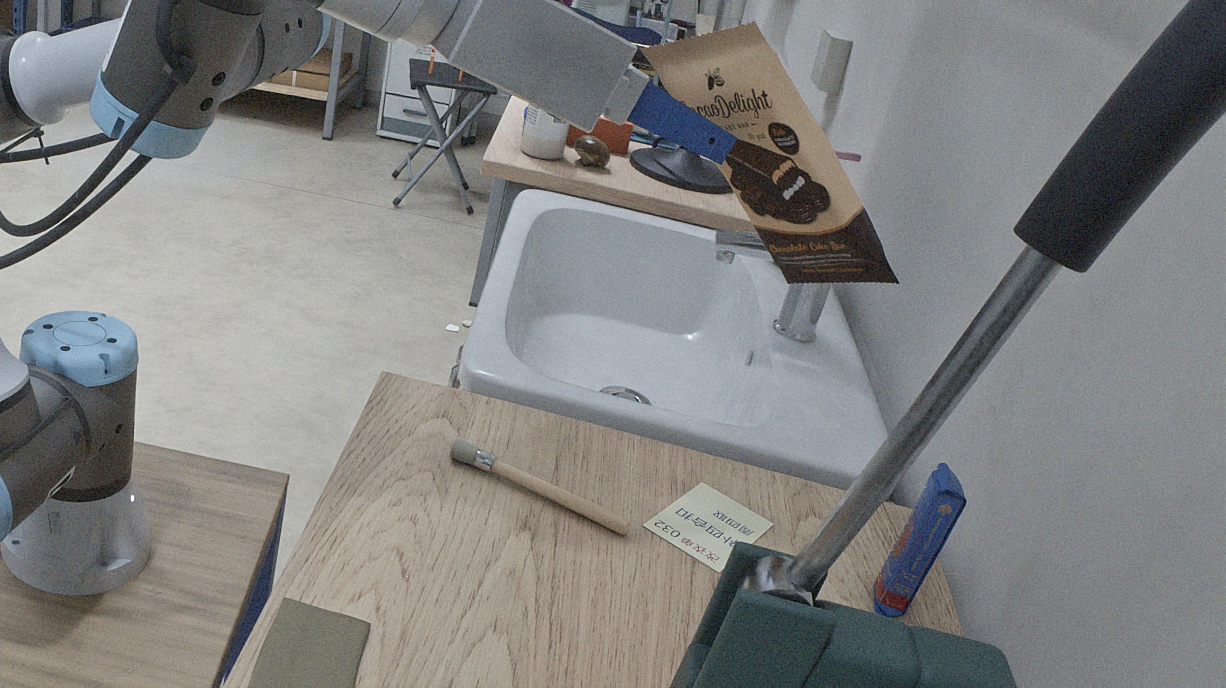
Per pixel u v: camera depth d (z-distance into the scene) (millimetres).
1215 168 541
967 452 797
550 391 973
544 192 1445
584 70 468
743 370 1175
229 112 4586
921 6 1133
